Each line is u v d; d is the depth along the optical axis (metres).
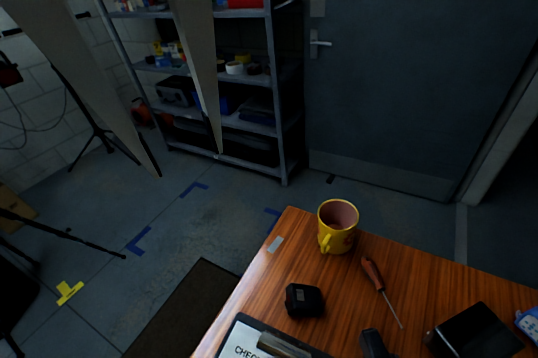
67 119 2.488
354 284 0.527
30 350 1.321
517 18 1.042
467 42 1.164
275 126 1.800
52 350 1.311
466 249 1.496
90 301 1.488
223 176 2.217
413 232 1.618
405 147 1.631
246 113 1.832
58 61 0.115
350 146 1.827
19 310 1.448
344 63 1.483
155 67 1.929
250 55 1.919
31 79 2.182
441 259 0.549
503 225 1.593
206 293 1.450
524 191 1.774
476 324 0.387
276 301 0.517
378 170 1.841
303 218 0.668
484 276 0.514
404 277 0.528
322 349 0.448
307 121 1.869
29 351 1.318
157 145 2.708
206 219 1.869
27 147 2.277
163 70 1.868
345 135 1.789
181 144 2.452
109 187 2.259
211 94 0.160
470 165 1.568
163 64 1.917
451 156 1.527
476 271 0.522
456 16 1.126
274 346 0.446
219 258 1.616
